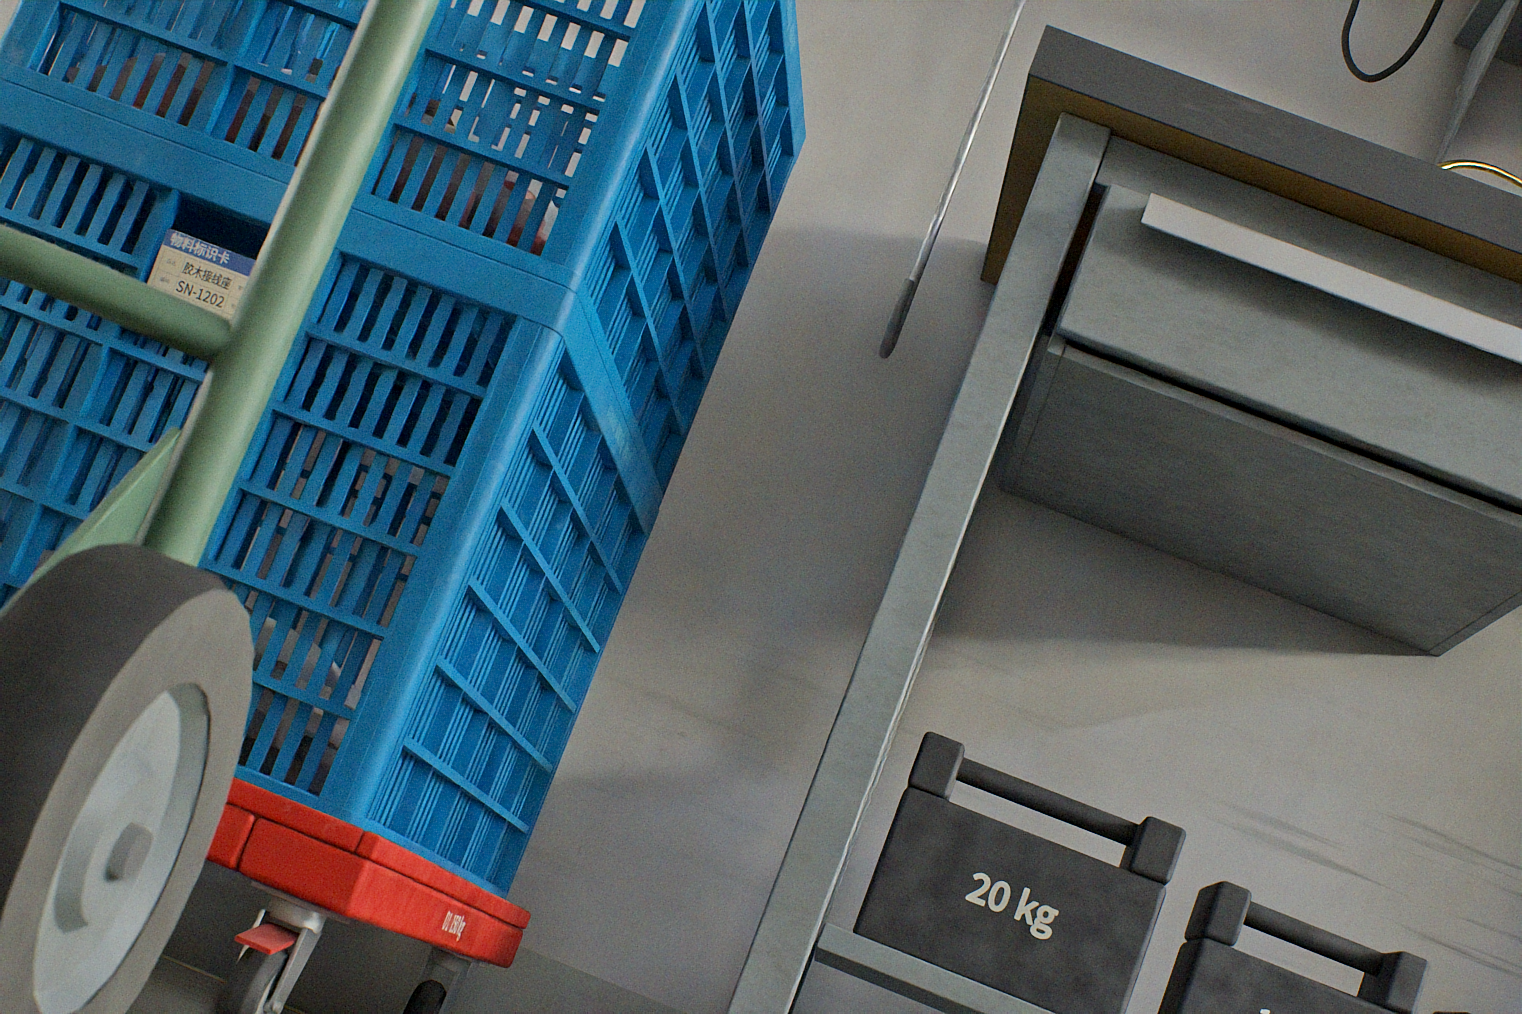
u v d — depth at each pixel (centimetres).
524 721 194.4
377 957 217.8
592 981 217.2
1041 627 223.0
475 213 158.3
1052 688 221.9
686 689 222.3
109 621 82.1
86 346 188.2
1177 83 180.8
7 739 79.0
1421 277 182.9
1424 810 219.3
